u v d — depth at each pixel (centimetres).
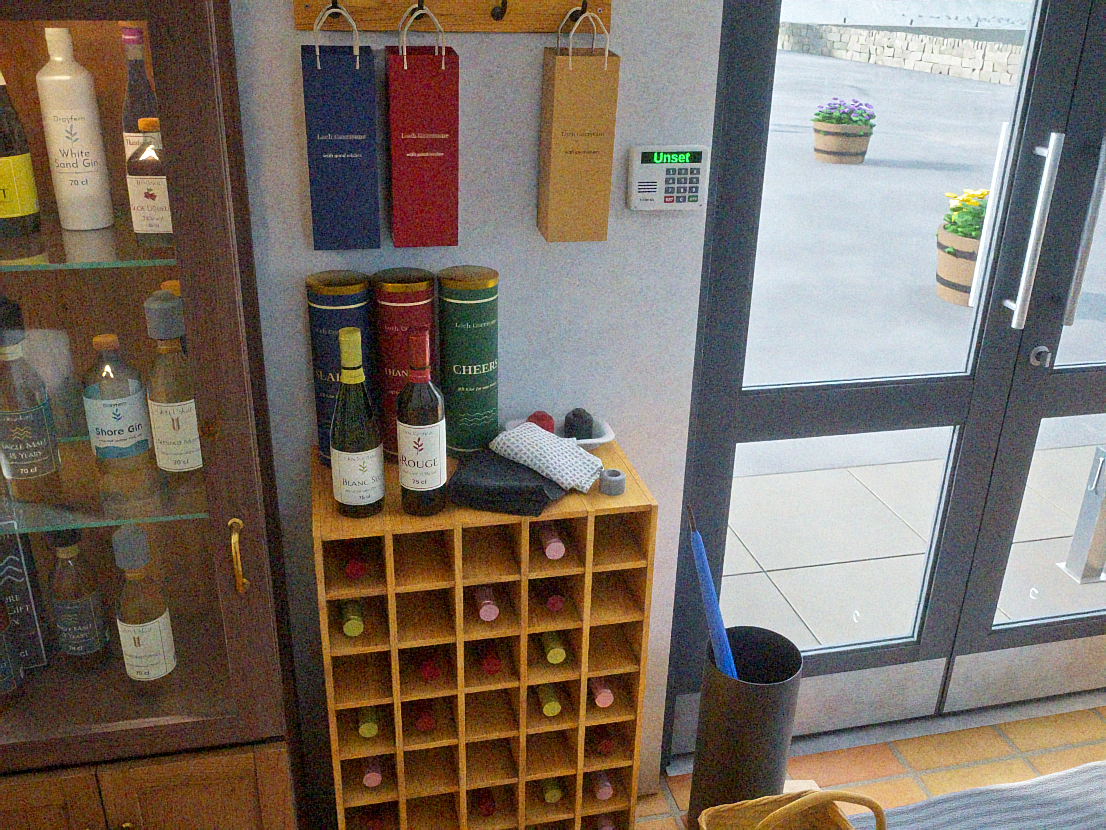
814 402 212.9
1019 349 219.6
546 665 175.8
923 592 243.4
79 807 154.2
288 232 165.5
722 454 212.7
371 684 169.9
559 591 169.0
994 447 228.8
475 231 172.5
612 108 158.9
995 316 214.6
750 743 203.1
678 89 170.7
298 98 157.7
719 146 182.6
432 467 154.8
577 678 174.4
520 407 187.7
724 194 189.7
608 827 191.1
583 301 182.1
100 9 112.6
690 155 172.3
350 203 156.9
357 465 152.9
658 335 188.3
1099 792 235.7
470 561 166.3
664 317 187.1
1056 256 212.2
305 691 201.8
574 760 183.8
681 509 205.0
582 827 197.6
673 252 182.3
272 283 168.2
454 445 175.9
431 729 175.7
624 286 182.8
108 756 151.7
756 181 190.1
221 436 135.8
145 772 154.4
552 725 177.4
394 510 159.6
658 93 170.2
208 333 129.9
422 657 169.4
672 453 199.2
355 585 158.9
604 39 164.7
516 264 176.5
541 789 192.3
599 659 177.7
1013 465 232.2
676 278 184.5
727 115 181.5
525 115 166.7
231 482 138.7
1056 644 259.4
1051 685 265.2
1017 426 227.9
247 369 136.4
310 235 166.5
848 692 248.9
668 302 186.0
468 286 163.6
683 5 165.4
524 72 163.9
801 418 213.8
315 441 181.1
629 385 191.0
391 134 153.2
